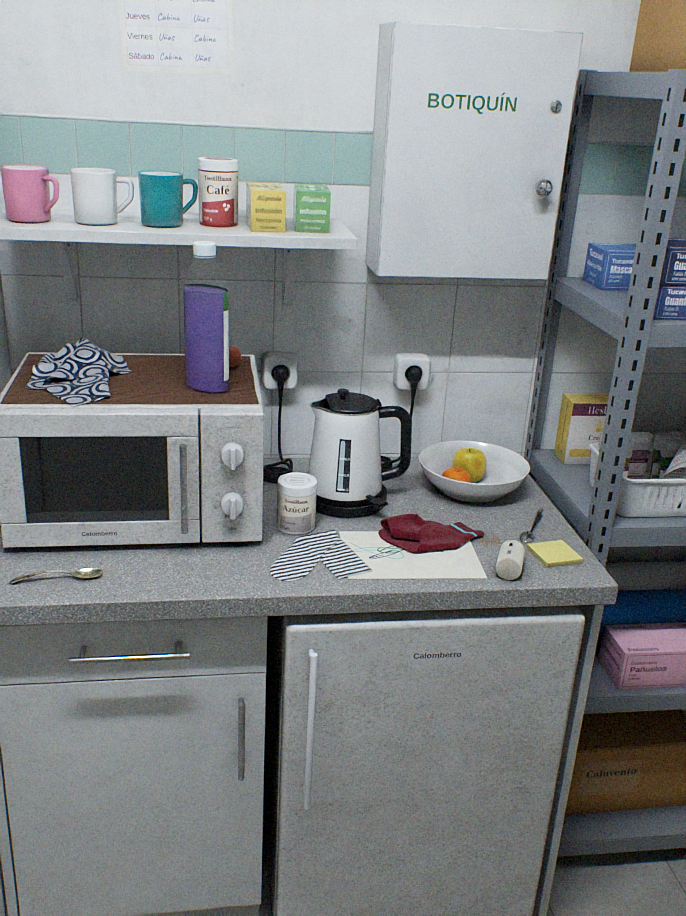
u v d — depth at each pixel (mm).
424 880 1830
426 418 2096
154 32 1701
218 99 1762
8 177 1591
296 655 1569
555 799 1869
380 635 1577
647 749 2139
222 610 1511
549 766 1756
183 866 1776
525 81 1687
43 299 1865
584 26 1806
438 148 1712
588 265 1933
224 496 1607
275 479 1927
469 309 2005
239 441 1575
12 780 1635
